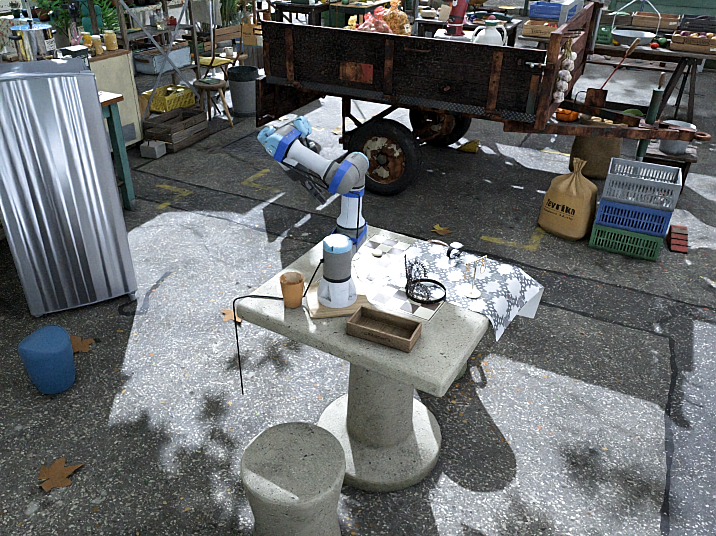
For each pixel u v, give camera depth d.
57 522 2.032
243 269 3.477
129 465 2.244
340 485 1.704
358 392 2.133
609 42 5.567
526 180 4.725
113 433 2.378
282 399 2.562
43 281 2.895
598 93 4.282
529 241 3.845
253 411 2.498
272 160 4.989
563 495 2.167
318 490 1.639
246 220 4.022
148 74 5.388
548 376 2.724
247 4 10.153
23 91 2.476
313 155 1.703
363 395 2.121
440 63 3.598
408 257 2.148
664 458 2.325
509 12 12.594
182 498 2.123
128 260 3.071
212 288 3.297
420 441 2.276
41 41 3.487
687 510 2.123
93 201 2.831
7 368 2.697
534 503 2.135
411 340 1.669
